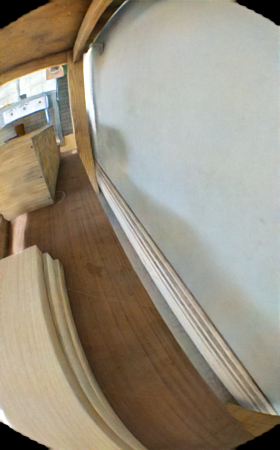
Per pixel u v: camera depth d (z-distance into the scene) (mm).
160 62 134
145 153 297
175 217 281
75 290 171
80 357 100
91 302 161
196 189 202
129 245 581
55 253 211
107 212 721
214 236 199
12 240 224
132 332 138
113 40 173
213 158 154
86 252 215
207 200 190
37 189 263
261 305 136
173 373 101
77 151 592
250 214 133
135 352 121
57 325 106
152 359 115
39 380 51
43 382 50
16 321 85
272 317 117
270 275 121
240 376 154
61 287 155
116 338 132
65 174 414
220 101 106
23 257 137
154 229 394
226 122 115
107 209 737
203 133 150
